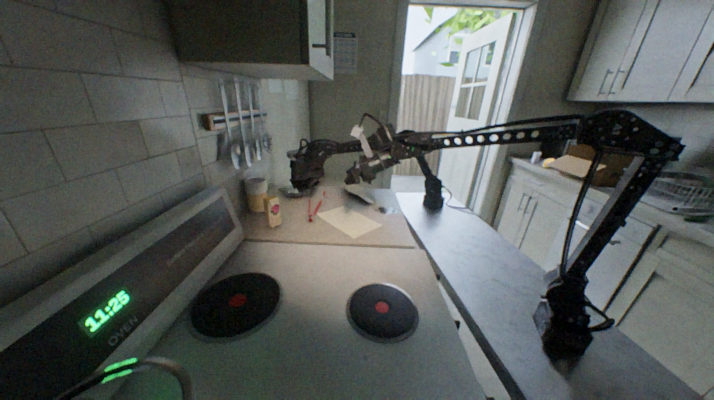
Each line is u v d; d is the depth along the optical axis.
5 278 0.283
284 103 1.354
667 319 1.012
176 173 0.557
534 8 1.688
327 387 0.372
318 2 0.648
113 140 0.408
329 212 0.930
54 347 0.281
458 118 2.776
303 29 0.517
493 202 2.315
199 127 0.630
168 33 0.512
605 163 1.607
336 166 2.208
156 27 0.481
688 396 0.501
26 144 0.297
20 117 0.290
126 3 0.416
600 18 1.628
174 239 0.476
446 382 0.384
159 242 0.442
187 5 0.503
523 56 1.797
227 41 0.528
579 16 1.698
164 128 0.516
